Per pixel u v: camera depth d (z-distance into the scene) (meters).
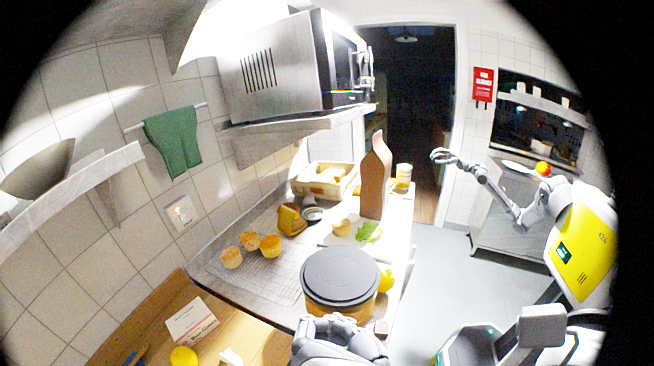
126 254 0.444
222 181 0.699
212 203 0.683
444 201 1.803
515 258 1.437
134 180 0.426
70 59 0.168
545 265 1.249
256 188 0.872
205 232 0.683
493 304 1.182
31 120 0.153
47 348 0.237
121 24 0.192
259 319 0.540
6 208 0.150
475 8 0.594
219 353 0.434
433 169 3.080
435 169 2.823
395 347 1.165
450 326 1.170
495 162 1.161
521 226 0.636
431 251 1.758
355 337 0.160
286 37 0.374
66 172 0.192
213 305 0.553
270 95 0.508
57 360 0.257
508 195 1.107
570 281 0.268
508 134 2.556
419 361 1.051
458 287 1.392
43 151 0.129
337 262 0.456
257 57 0.440
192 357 0.381
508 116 2.749
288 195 1.032
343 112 0.507
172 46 0.343
